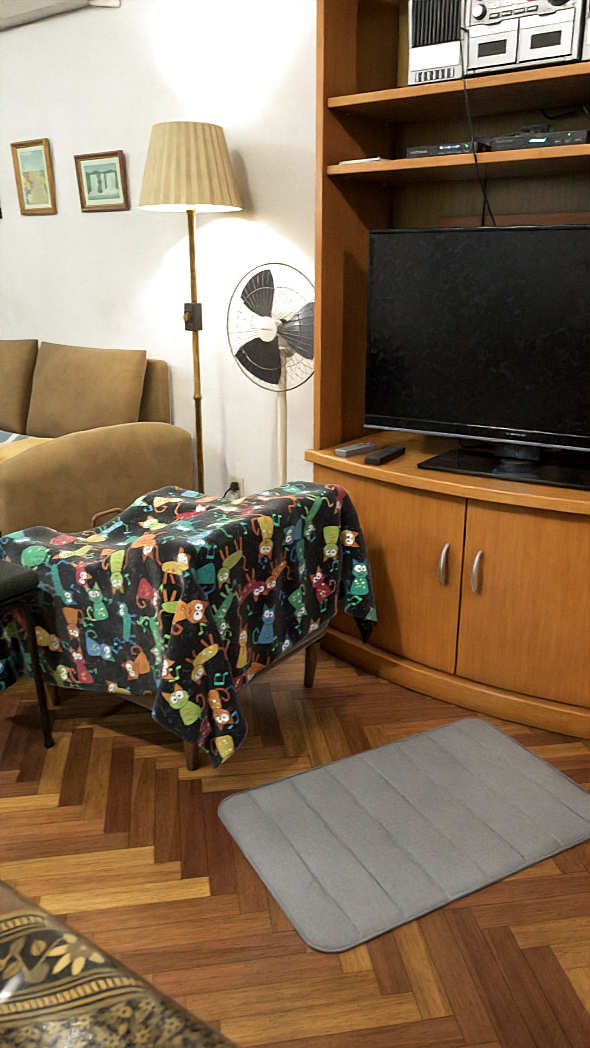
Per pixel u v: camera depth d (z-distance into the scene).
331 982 1.383
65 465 2.807
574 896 1.574
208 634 1.724
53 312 3.705
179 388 3.357
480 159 1.986
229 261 3.040
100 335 3.559
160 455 3.182
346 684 2.374
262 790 1.868
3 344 3.652
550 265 2.016
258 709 2.238
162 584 1.747
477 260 2.105
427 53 2.000
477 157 1.989
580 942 1.466
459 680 2.245
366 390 2.366
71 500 2.855
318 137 2.208
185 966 1.414
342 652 2.512
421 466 2.226
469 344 2.175
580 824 1.757
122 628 1.875
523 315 2.082
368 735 2.115
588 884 1.604
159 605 1.757
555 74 1.839
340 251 2.369
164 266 3.237
